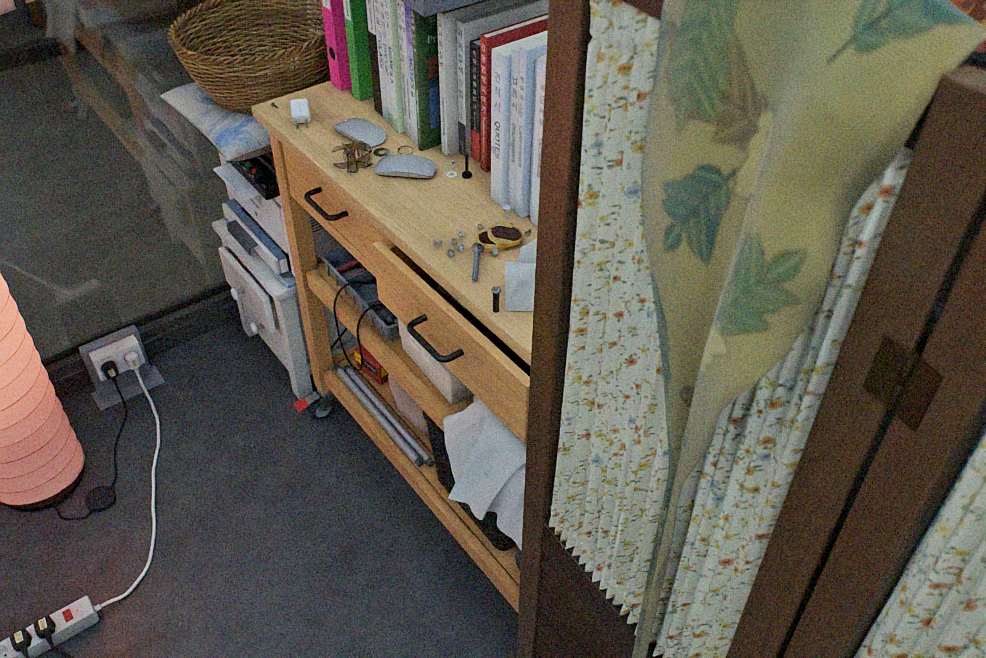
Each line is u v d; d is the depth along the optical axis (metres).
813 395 0.651
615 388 0.905
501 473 1.505
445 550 2.014
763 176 0.553
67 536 2.045
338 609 1.903
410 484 1.981
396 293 1.464
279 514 2.090
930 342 0.533
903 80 0.483
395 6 1.516
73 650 1.834
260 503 2.114
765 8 0.541
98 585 1.949
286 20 2.051
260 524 2.069
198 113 1.943
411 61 1.532
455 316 1.324
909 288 0.533
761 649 0.822
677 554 0.927
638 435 0.888
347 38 1.707
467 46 1.470
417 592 1.934
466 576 1.963
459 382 1.649
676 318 0.728
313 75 1.882
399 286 1.441
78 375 2.380
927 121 0.484
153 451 2.237
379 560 1.995
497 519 1.578
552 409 1.030
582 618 1.195
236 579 1.959
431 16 1.476
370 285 1.951
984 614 0.564
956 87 0.462
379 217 1.466
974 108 0.458
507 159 1.431
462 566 1.983
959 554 0.569
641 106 0.699
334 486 2.152
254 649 1.835
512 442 1.501
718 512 0.835
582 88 0.762
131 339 2.317
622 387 0.876
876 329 0.567
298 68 1.824
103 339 2.306
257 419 2.318
